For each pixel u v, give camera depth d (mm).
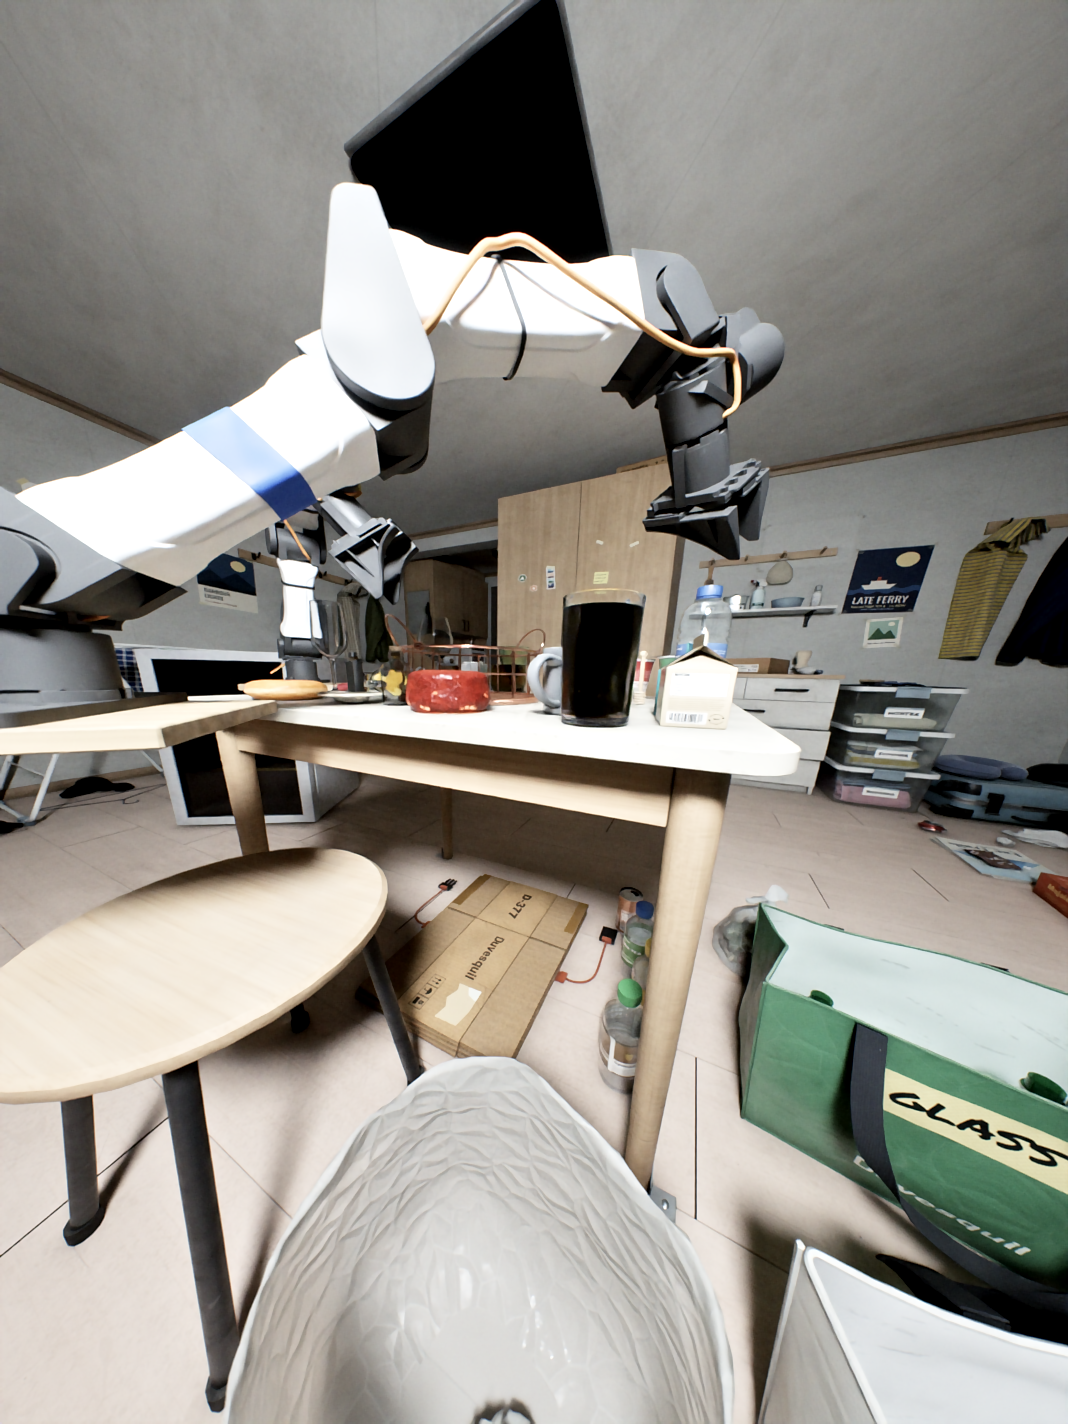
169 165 812
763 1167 427
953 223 886
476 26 630
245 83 696
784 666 1931
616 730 285
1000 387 1370
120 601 230
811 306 1089
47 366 1365
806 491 1902
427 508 2474
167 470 207
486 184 793
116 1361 300
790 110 716
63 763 1676
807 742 1743
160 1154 428
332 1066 527
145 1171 413
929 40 635
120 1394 286
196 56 667
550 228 869
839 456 1796
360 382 210
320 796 1391
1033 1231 326
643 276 257
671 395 307
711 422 320
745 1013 546
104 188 854
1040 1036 444
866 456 1773
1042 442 1551
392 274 203
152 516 208
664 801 289
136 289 1080
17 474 1466
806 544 1949
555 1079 516
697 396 303
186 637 2015
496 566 3764
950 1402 237
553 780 327
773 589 2051
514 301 242
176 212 896
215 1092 491
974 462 1642
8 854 1097
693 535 417
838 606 1949
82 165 815
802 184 822
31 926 797
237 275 1036
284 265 1008
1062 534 1583
